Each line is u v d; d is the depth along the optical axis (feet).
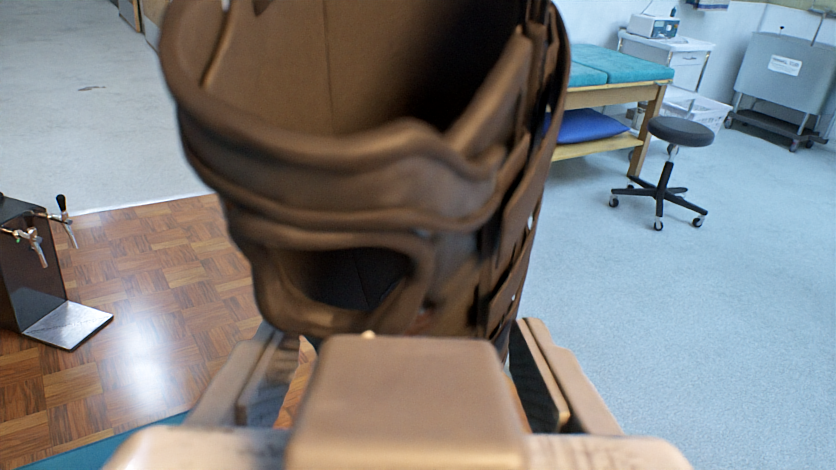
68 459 2.091
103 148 10.673
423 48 0.577
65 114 12.038
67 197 8.889
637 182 11.041
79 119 11.860
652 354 6.934
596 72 9.828
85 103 12.756
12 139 10.635
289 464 0.231
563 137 10.583
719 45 15.605
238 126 0.243
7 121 11.393
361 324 0.442
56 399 5.404
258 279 0.418
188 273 7.446
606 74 9.875
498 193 0.365
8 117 11.587
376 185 0.261
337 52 0.491
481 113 0.324
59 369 5.744
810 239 10.291
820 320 7.954
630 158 12.827
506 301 0.589
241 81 0.354
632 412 6.041
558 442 0.352
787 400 6.424
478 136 0.326
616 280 8.364
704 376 6.663
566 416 0.466
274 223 0.290
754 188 12.281
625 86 10.289
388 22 0.530
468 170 0.296
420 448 0.232
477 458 0.230
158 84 14.510
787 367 6.954
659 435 5.788
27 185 9.102
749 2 15.460
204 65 0.319
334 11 0.445
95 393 5.525
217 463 0.321
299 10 0.391
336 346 0.319
